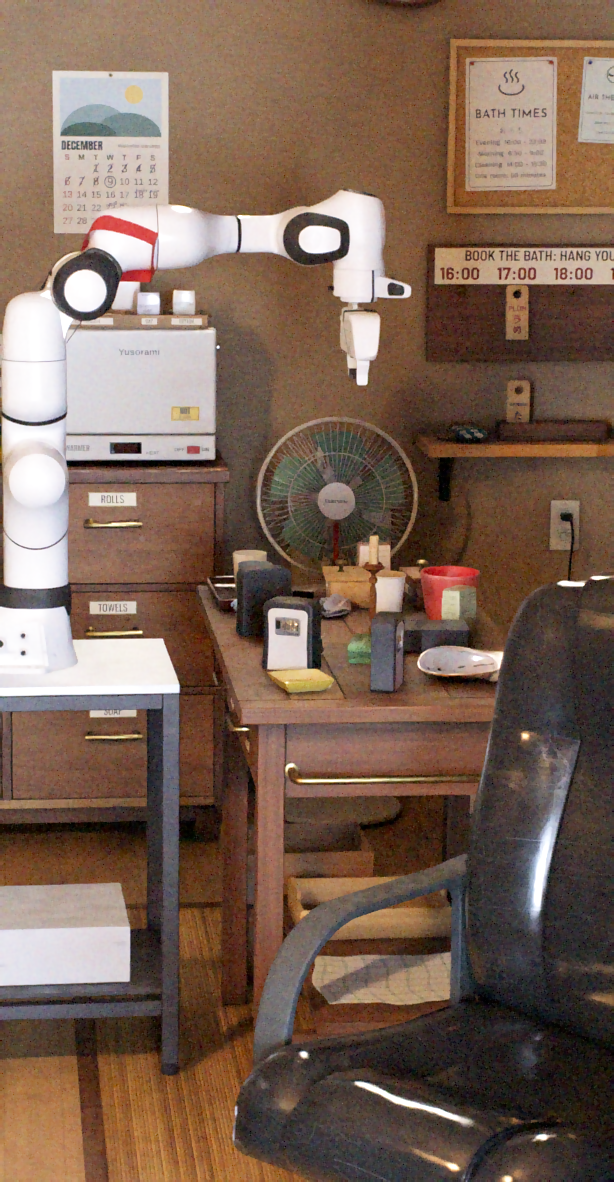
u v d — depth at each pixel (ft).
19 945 15.912
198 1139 15.042
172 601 20.315
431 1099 10.647
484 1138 10.330
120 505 20.135
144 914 18.944
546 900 11.752
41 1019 15.823
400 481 20.721
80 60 20.917
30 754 20.425
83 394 20.136
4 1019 15.791
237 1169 14.652
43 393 15.580
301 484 20.604
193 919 18.845
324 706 14.460
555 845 11.750
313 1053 11.091
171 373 20.173
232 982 17.131
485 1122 10.423
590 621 11.607
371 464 21.735
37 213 21.100
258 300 21.398
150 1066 16.111
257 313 21.416
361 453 20.655
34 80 20.910
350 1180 10.570
